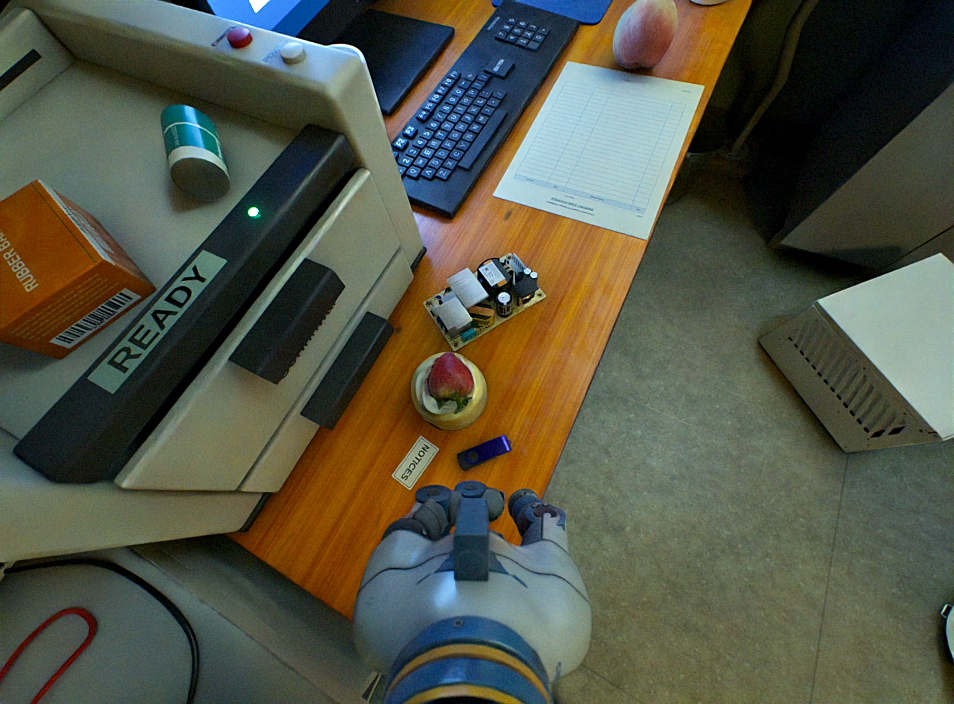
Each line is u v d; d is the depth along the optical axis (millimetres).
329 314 318
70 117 324
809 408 1086
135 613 308
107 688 291
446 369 335
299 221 264
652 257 1314
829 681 867
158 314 224
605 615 943
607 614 943
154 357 214
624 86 545
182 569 334
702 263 1289
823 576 938
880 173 928
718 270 1274
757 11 1151
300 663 295
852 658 879
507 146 522
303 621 349
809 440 1054
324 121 271
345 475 374
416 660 118
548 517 221
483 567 145
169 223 270
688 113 515
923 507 977
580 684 898
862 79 1160
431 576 150
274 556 351
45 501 192
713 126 1249
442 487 233
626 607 945
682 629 920
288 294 256
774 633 905
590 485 1058
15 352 239
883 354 877
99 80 340
